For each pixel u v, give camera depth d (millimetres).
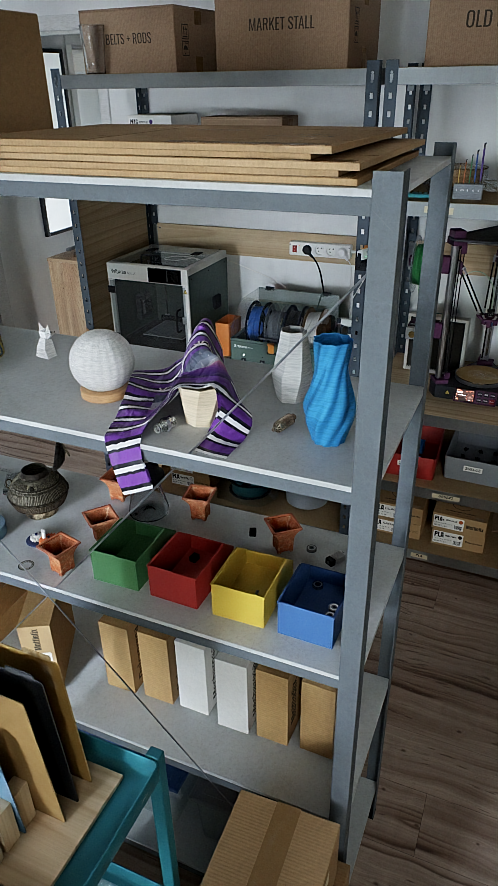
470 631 2472
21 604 1798
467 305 2773
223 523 1523
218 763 1431
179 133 982
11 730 871
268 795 1367
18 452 3727
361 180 780
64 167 907
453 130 2504
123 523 1424
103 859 897
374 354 836
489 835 1806
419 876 1715
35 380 1303
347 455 1025
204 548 1424
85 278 2731
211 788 1628
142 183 860
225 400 1074
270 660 1177
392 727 2111
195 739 1484
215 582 1240
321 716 1384
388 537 2772
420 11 2377
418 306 1187
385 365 837
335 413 1008
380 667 1622
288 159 796
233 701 1460
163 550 1322
